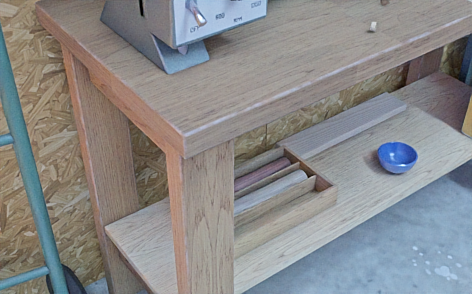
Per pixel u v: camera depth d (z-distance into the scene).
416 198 1.676
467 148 1.444
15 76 1.065
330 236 1.232
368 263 1.499
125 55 0.874
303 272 1.478
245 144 1.521
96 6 0.996
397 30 0.929
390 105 1.548
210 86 0.811
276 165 1.332
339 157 1.420
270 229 1.201
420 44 0.926
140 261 1.180
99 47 0.893
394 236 1.567
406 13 0.973
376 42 0.901
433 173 1.376
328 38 0.911
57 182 1.236
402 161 1.394
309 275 1.471
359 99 1.712
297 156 1.344
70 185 1.260
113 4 0.892
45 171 1.205
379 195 1.321
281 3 1.001
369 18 0.960
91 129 1.112
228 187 0.896
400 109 1.548
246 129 0.790
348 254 1.521
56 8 0.991
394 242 1.552
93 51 0.884
